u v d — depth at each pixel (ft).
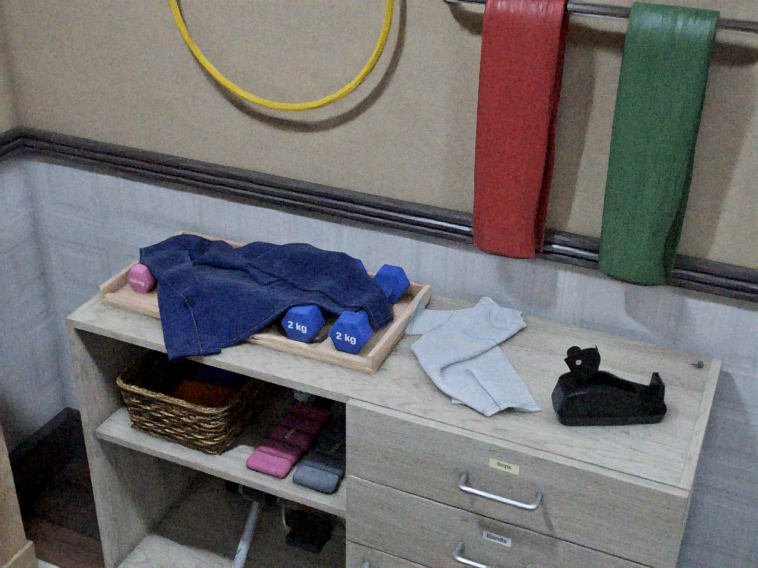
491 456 5.340
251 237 7.241
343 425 6.792
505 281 6.519
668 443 5.313
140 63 6.952
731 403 6.236
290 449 6.545
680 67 5.145
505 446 5.281
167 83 6.933
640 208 5.571
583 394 5.327
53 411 8.855
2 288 7.915
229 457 6.587
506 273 6.489
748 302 5.892
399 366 5.924
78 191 7.753
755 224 5.666
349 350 5.947
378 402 5.604
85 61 7.146
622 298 6.222
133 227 7.682
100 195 7.675
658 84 5.249
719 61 5.350
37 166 7.816
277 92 6.593
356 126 6.460
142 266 6.544
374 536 5.994
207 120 6.933
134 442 6.713
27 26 7.223
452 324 6.308
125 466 7.293
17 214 7.894
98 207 7.741
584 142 5.868
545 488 5.286
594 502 5.192
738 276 5.772
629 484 5.049
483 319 6.342
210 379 6.996
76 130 7.478
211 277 6.405
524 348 6.115
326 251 6.606
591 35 5.571
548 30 5.343
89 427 6.770
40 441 8.690
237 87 6.535
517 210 5.899
